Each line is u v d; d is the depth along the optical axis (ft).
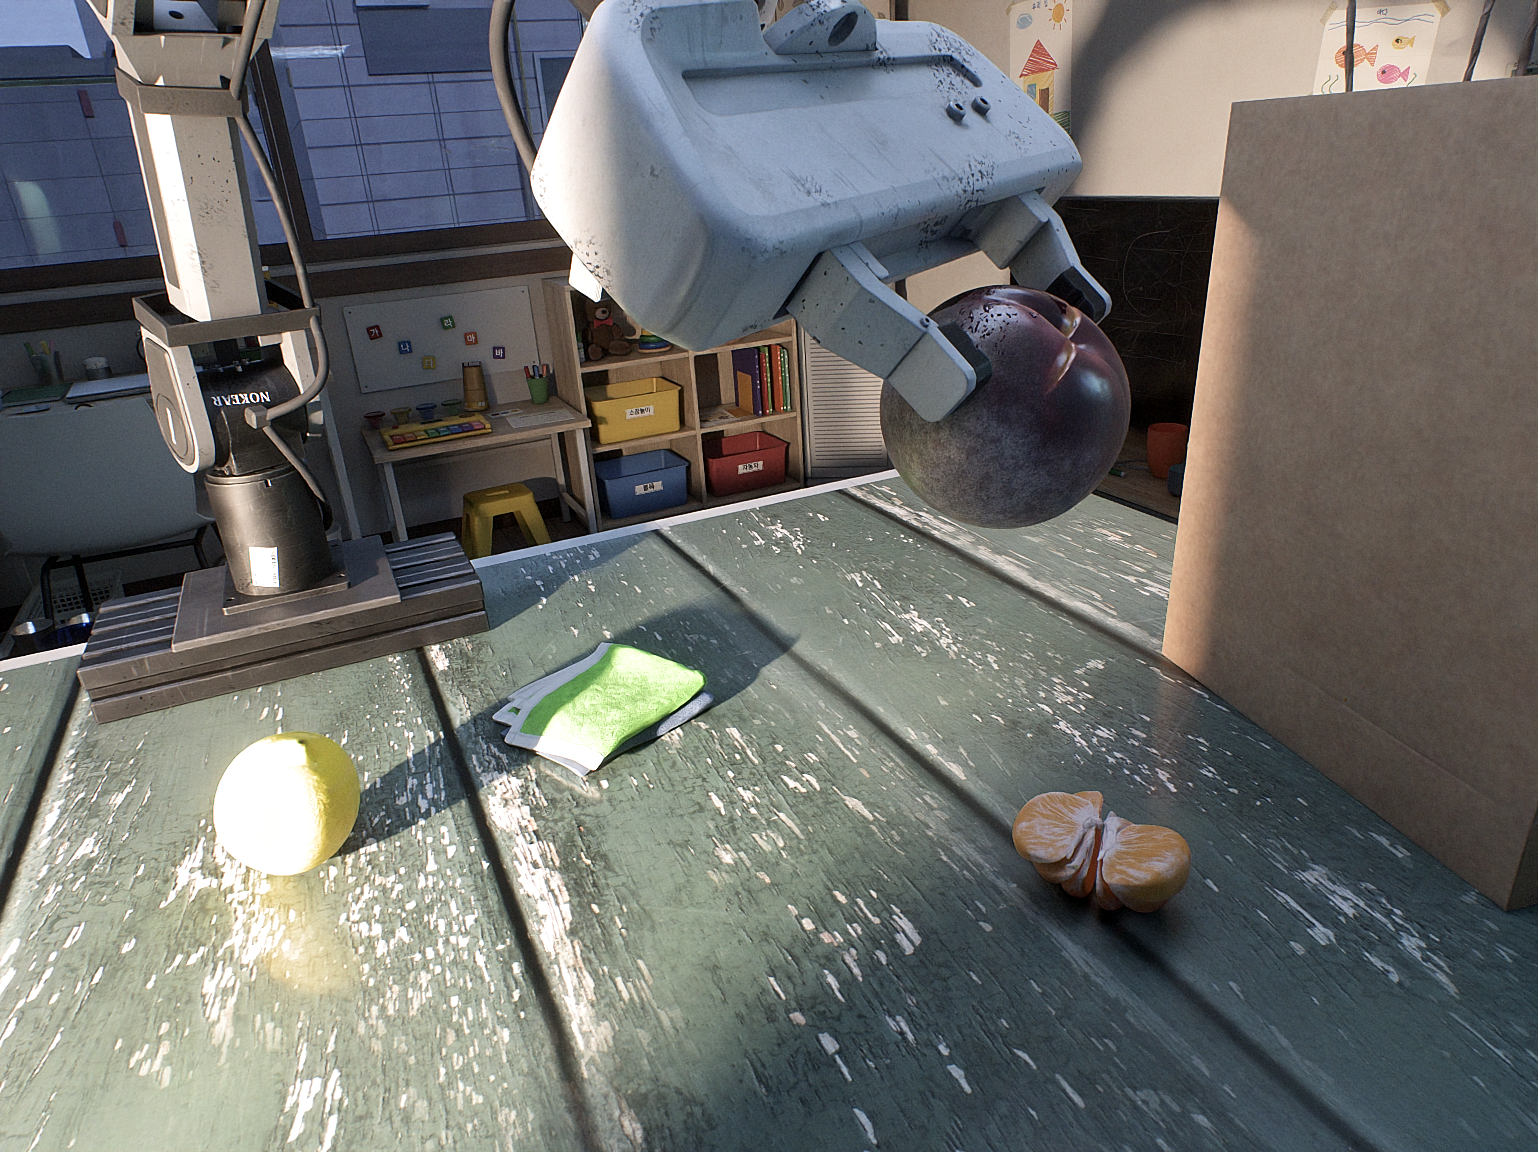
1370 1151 1.047
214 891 1.562
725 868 1.530
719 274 0.726
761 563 2.644
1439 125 1.293
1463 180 1.269
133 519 7.553
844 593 2.432
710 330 0.768
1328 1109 1.094
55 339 9.619
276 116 9.834
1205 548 1.867
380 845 1.640
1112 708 1.873
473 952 1.402
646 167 0.720
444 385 11.283
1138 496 7.603
